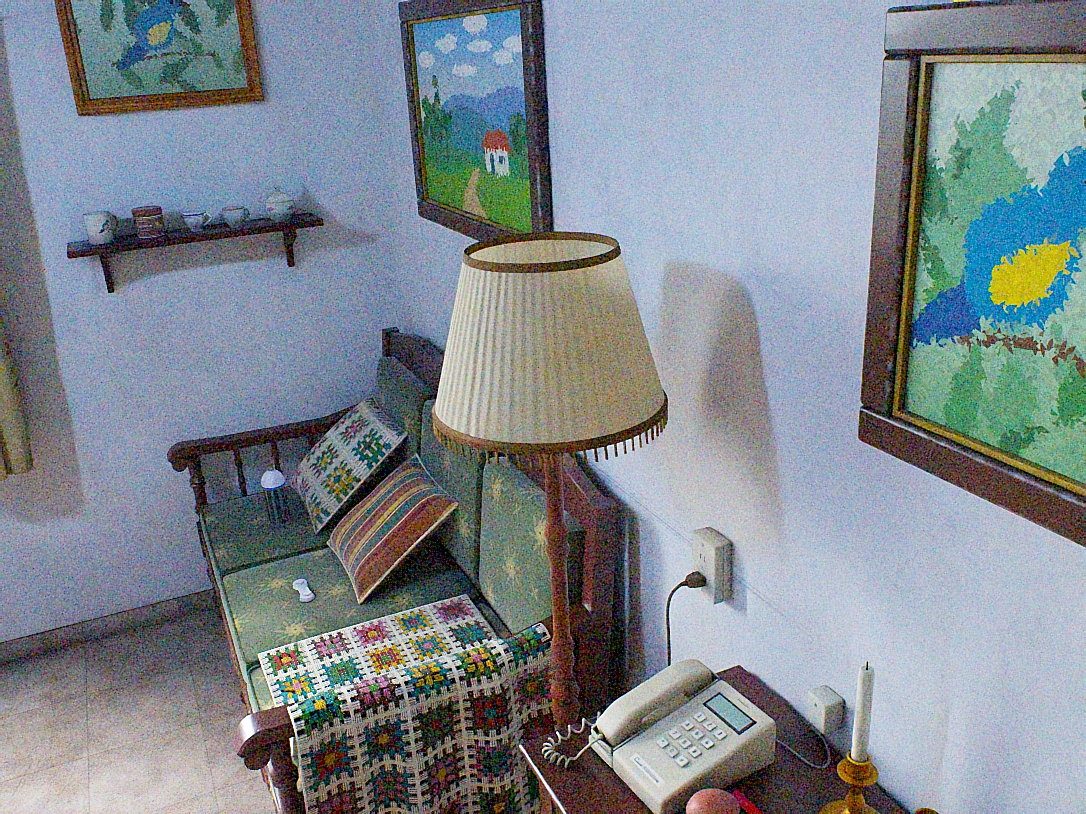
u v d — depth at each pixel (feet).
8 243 8.769
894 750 4.317
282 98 9.408
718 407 5.106
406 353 9.718
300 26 9.274
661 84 4.989
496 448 4.426
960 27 3.113
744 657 5.366
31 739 8.715
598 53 5.523
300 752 5.564
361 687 5.889
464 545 7.988
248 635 7.615
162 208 9.247
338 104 9.654
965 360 3.457
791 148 4.157
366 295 10.396
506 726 6.134
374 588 7.917
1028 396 3.236
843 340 4.098
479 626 7.498
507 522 7.010
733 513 5.177
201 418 10.036
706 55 4.583
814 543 4.568
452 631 7.447
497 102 6.912
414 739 6.077
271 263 9.856
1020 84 3.025
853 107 3.770
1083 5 2.713
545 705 6.355
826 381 4.254
